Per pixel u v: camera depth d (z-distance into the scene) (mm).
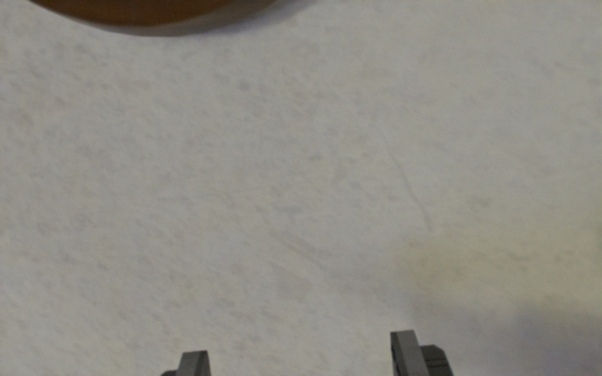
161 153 329
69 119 340
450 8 250
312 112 290
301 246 324
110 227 364
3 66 339
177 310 375
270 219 324
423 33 258
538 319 297
